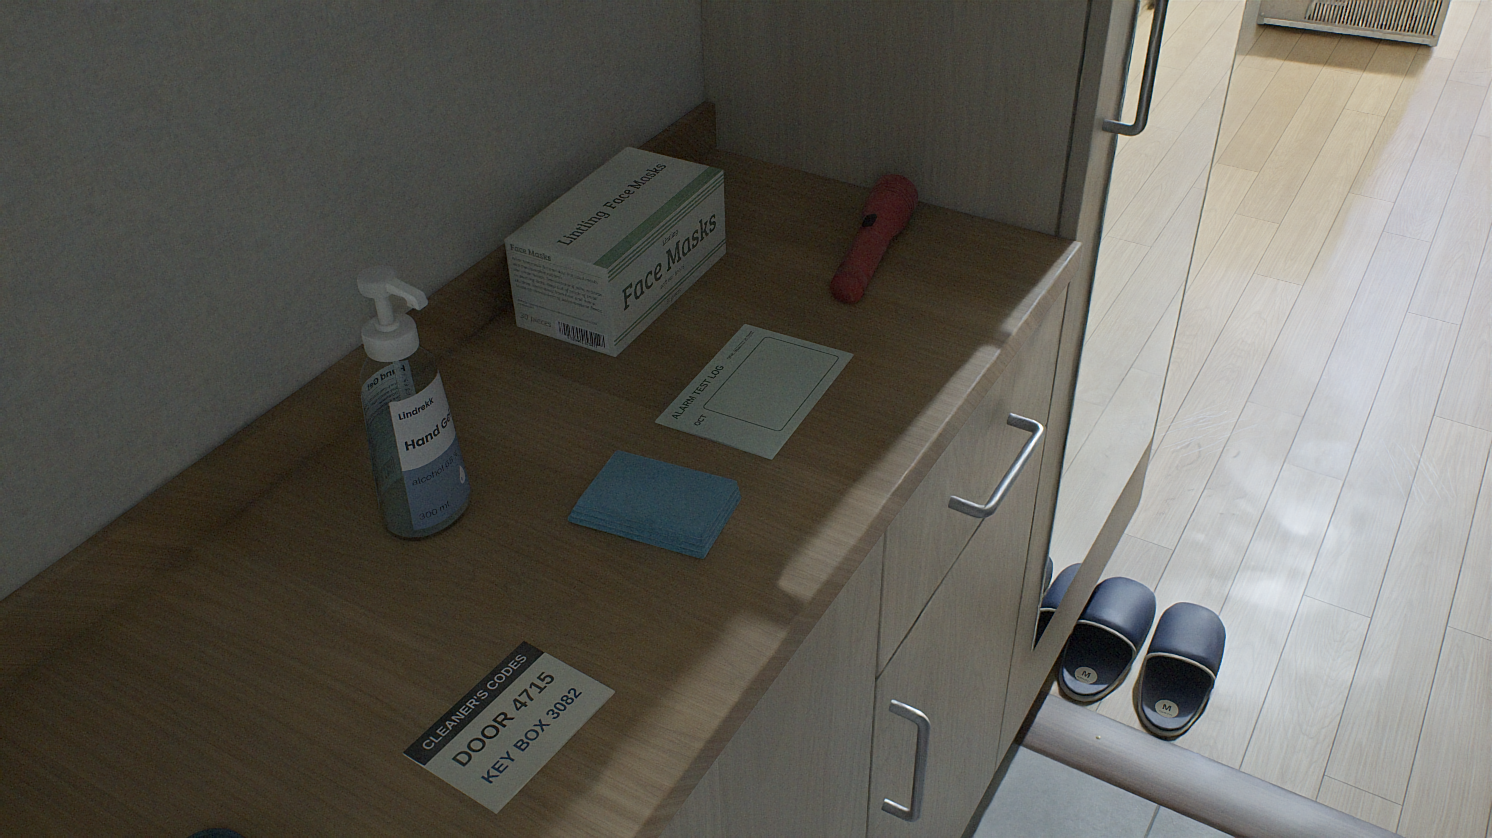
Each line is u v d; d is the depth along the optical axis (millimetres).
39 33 736
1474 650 1996
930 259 1213
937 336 1117
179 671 839
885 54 1234
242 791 767
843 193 1313
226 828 725
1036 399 1293
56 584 836
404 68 987
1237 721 1898
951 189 1276
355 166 974
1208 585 2110
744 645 849
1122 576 2128
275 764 781
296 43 893
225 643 857
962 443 1110
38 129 752
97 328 825
